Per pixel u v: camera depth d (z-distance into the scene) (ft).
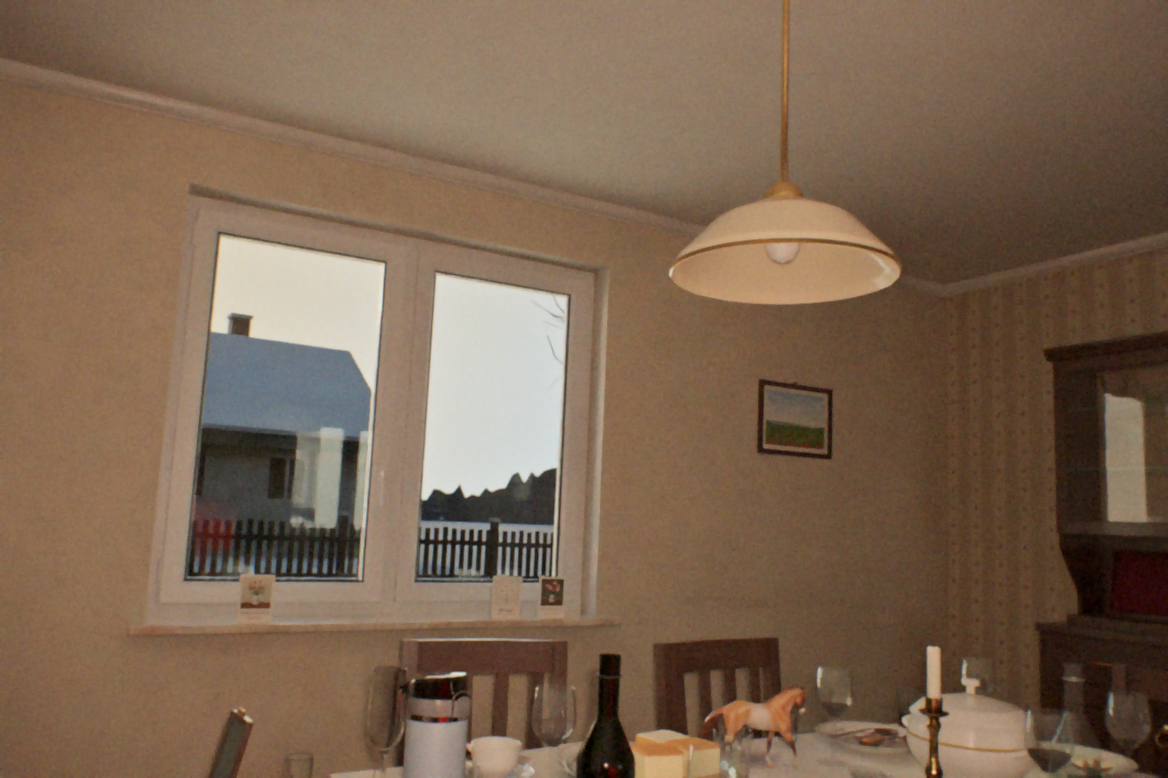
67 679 8.629
